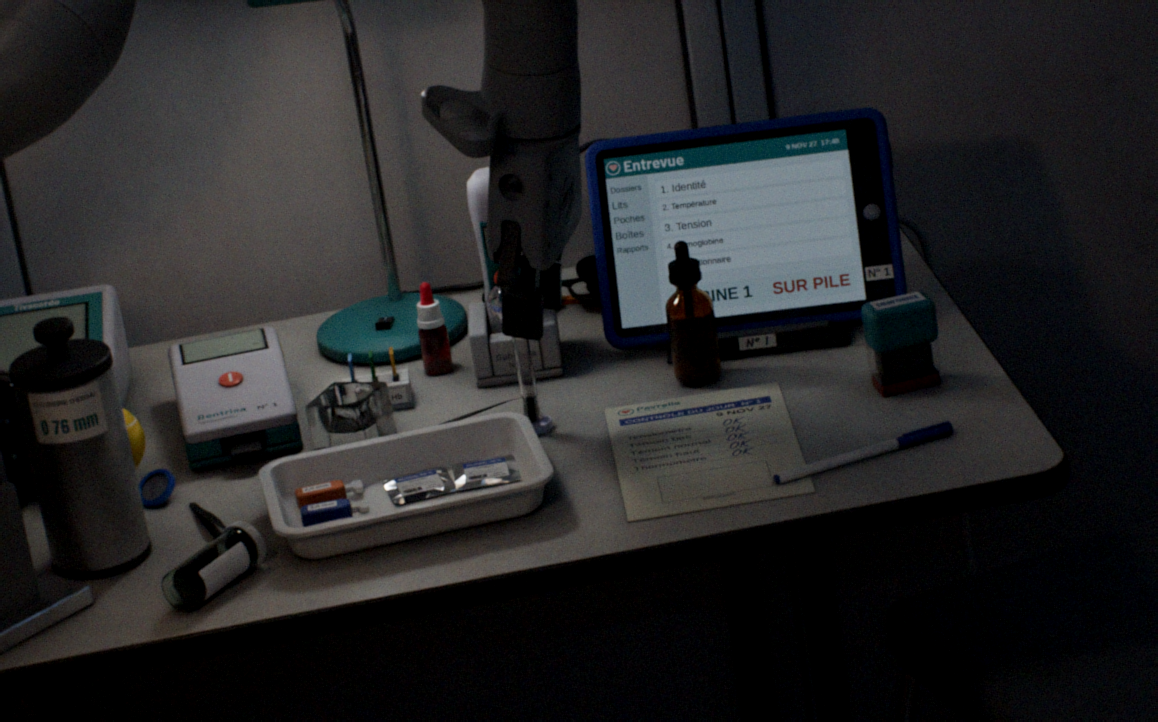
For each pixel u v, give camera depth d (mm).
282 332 2884
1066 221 3054
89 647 2357
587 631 3133
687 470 2492
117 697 3085
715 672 3168
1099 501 3162
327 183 2939
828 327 2671
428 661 3120
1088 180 3043
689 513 2424
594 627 3133
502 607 3111
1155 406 3135
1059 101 3011
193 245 2941
